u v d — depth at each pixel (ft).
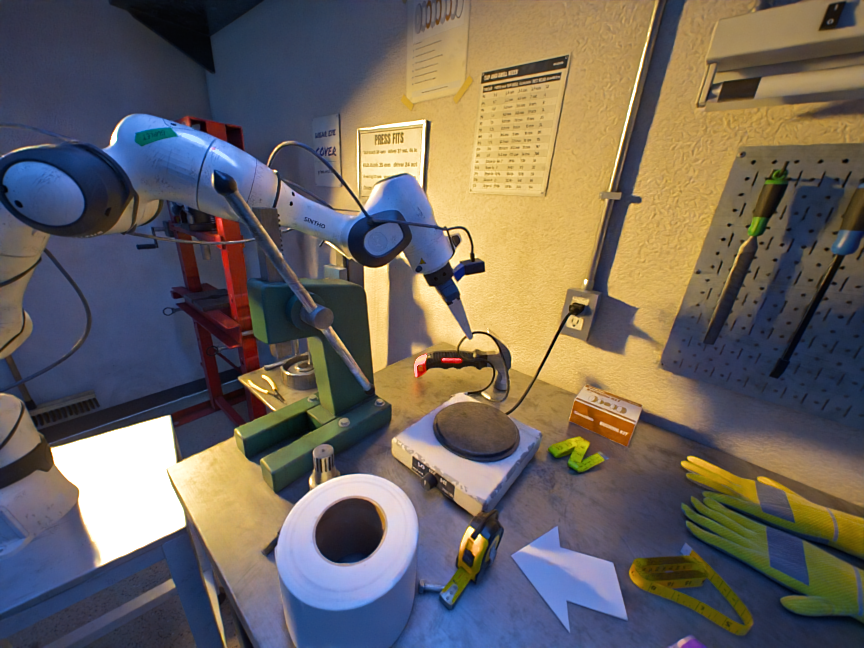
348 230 1.827
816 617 1.314
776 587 1.413
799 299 1.796
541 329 2.886
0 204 1.308
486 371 3.055
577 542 1.548
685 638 1.185
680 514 1.727
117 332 5.982
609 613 1.278
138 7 4.664
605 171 2.289
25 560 1.683
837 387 1.783
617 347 2.516
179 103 5.742
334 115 3.915
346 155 3.985
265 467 1.682
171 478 1.747
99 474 2.196
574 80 2.278
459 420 2.032
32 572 1.634
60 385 5.605
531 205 2.680
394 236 1.819
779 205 1.760
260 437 1.915
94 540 1.796
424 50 2.961
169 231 5.534
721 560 1.509
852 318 1.691
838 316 1.760
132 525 1.887
